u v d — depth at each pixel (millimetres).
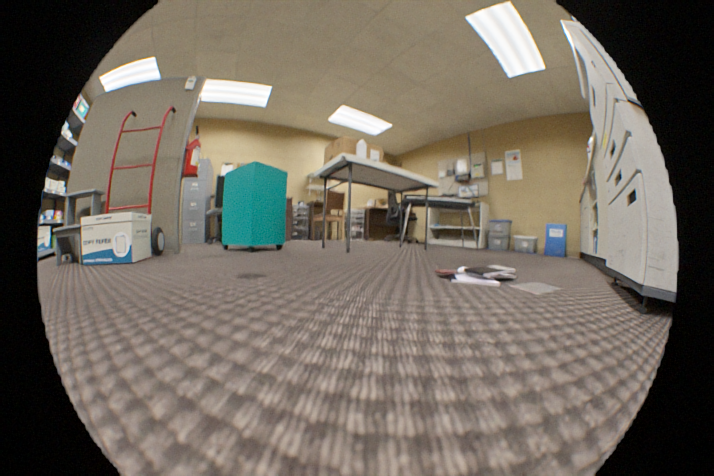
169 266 656
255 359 194
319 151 4014
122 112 570
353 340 260
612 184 330
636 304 176
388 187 2286
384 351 233
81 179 437
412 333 280
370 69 1973
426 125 3386
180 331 213
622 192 243
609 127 210
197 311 291
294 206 3542
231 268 715
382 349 238
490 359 193
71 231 326
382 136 4098
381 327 302
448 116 2918
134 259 652
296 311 352
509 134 2592
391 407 140
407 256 1356
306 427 115
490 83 1763
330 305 394
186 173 1075
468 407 128
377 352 231
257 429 104
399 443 102
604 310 231
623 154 170
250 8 746
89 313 137
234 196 1367
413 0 797
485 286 544
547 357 165
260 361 193
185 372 140
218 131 2791
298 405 138
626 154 149
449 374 179
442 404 137
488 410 118
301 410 132
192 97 954
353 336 272
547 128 1951
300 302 401
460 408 128
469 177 3402
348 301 423
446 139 3792
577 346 161
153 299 296
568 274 689
